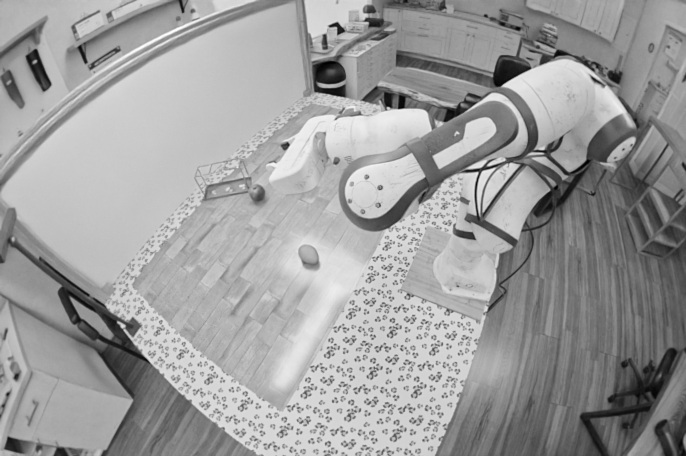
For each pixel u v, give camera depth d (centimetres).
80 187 63.2
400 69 202.1
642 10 179.3
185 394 62.9
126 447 95.1
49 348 74.4
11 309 61.7
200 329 76.4
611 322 138.5
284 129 141.8
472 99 133.7
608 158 31.4
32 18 40.9
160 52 72.5
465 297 81.3
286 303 82.8
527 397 119.9
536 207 208.5
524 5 300.9
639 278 155.9
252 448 55.0
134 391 120.7
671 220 129.1
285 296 84.3
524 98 29.6
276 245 96.3
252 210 106.8
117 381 113.9
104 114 63.2
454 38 358.7
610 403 103.1
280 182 45.0
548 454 94.6
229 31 95.2
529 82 29.6
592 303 150.4
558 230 192.7
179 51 79.4
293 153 48.6
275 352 73.0
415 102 314.8
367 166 33.9
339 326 78.2
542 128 30.0
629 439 81.2
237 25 97.1
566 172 42.4
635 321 134.1
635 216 198.6
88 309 121.5
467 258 71.6
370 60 285.5
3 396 33.1
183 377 66.2
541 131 30.2
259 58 118.9
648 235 157.5
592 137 31.9
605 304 148.0
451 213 103.6
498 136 29.1
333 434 58.7
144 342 71.7
